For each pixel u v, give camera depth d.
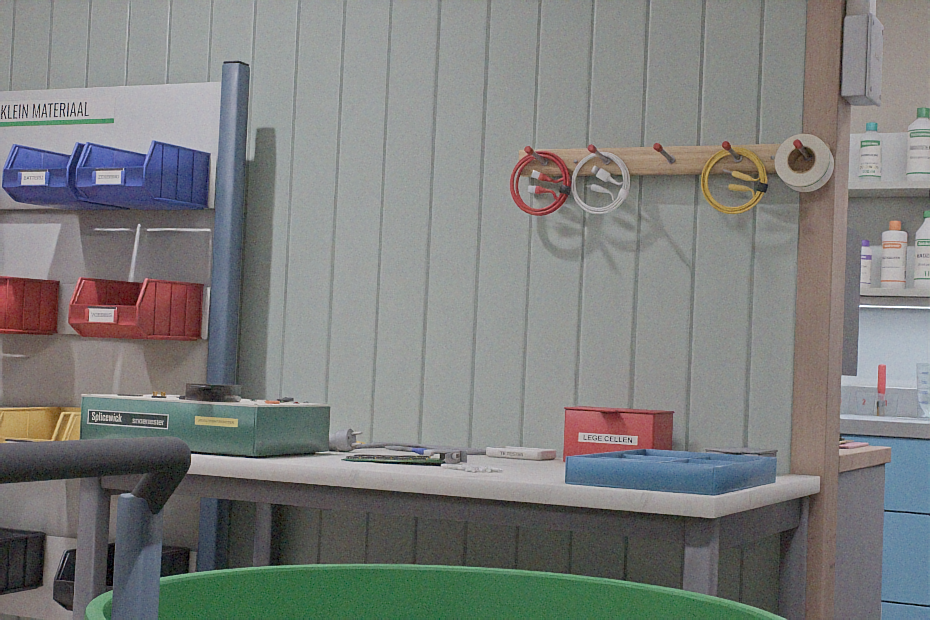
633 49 2.614
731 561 2.495
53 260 3.004
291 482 2.218
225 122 2.827
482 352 2.705
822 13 2.477
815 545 2.437
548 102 2.675
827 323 2.448
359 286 2.819
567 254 2.645
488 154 2.721
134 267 2.920
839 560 2.573
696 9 2.570
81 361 2.962
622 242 2.604
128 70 3.069
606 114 2.628
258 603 1.587
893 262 4.647
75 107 3.000
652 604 1.577
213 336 2.813
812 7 2.485
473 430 2.705
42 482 2.987
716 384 2.521
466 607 1.659
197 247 2.861
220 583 1.553
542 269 2.664
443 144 2.760
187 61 3.010
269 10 2.935
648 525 1.985
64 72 3.140
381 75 2.822
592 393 2.612
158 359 2.885
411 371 2.763
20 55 3.191
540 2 2.694
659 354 2.566
